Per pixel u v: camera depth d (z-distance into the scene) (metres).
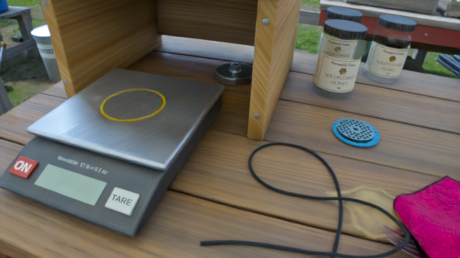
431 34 1.409
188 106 0.380
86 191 0.288
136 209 0.274
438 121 0.464
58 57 0.432
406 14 1.416
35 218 0.286
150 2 0.613
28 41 2.766
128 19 0.556
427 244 0.249
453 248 0.242
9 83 2.448
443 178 0.344
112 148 0.307
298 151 0.389
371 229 0.288
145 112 0.366
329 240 0.279
